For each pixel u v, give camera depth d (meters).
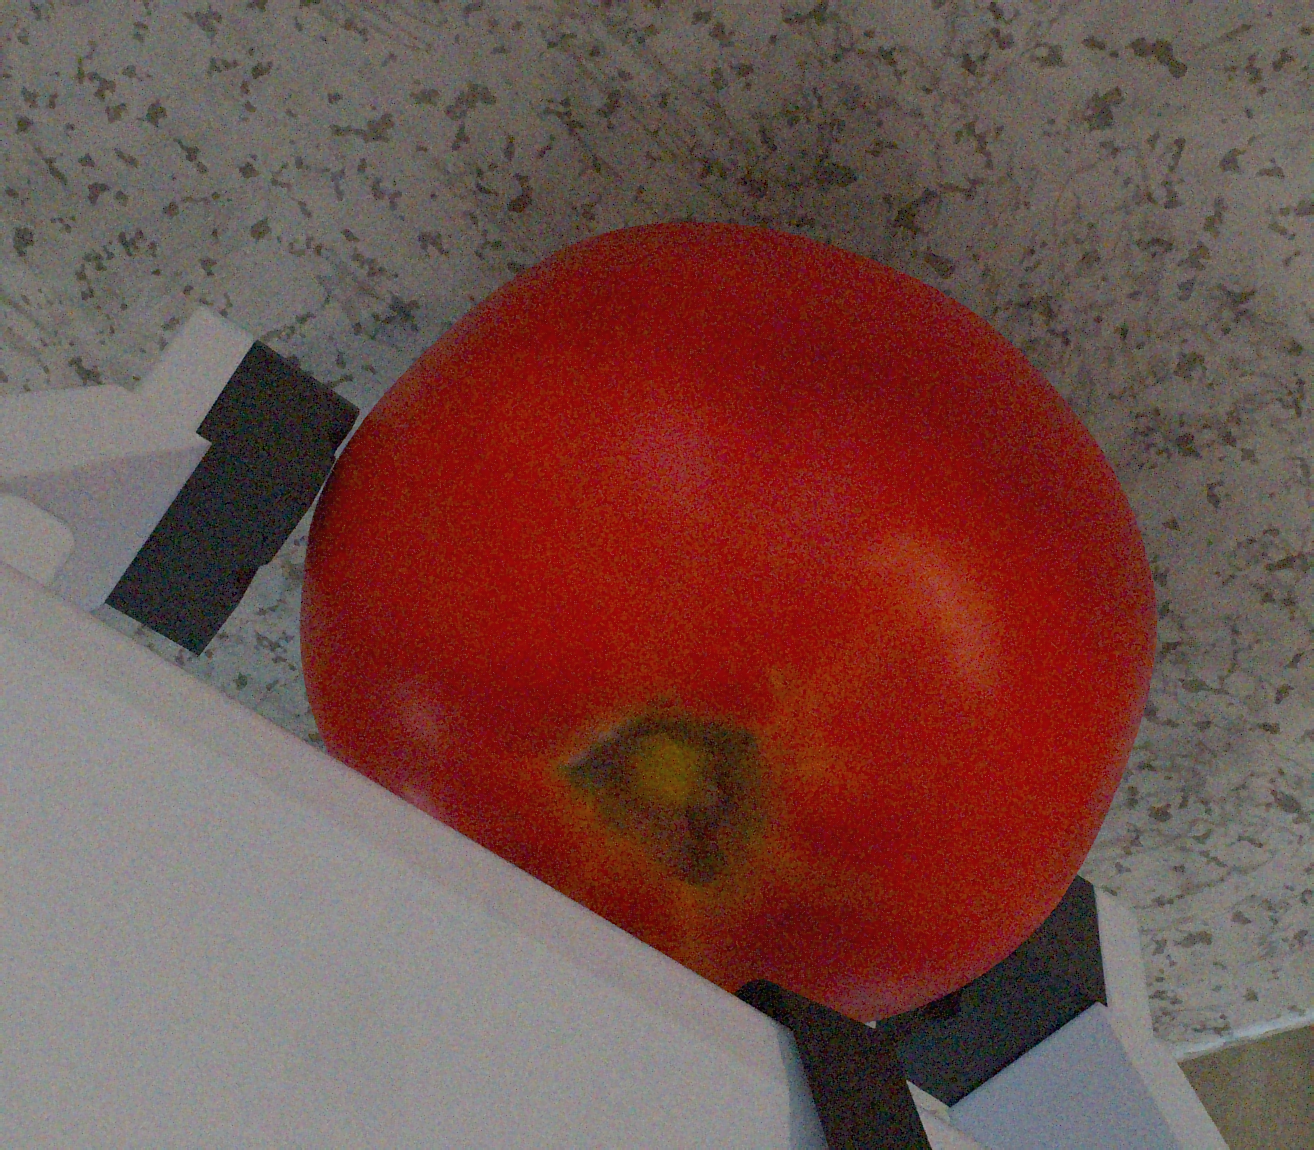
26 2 0.168
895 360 0.126
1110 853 0.188
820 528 0.120
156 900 0.088
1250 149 0.151
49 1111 0.078
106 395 0.125
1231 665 0.175
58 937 0.084
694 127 0.160
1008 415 0.128
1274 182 0.152
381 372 0.179
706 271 0.128
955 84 0.153
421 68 0.163
